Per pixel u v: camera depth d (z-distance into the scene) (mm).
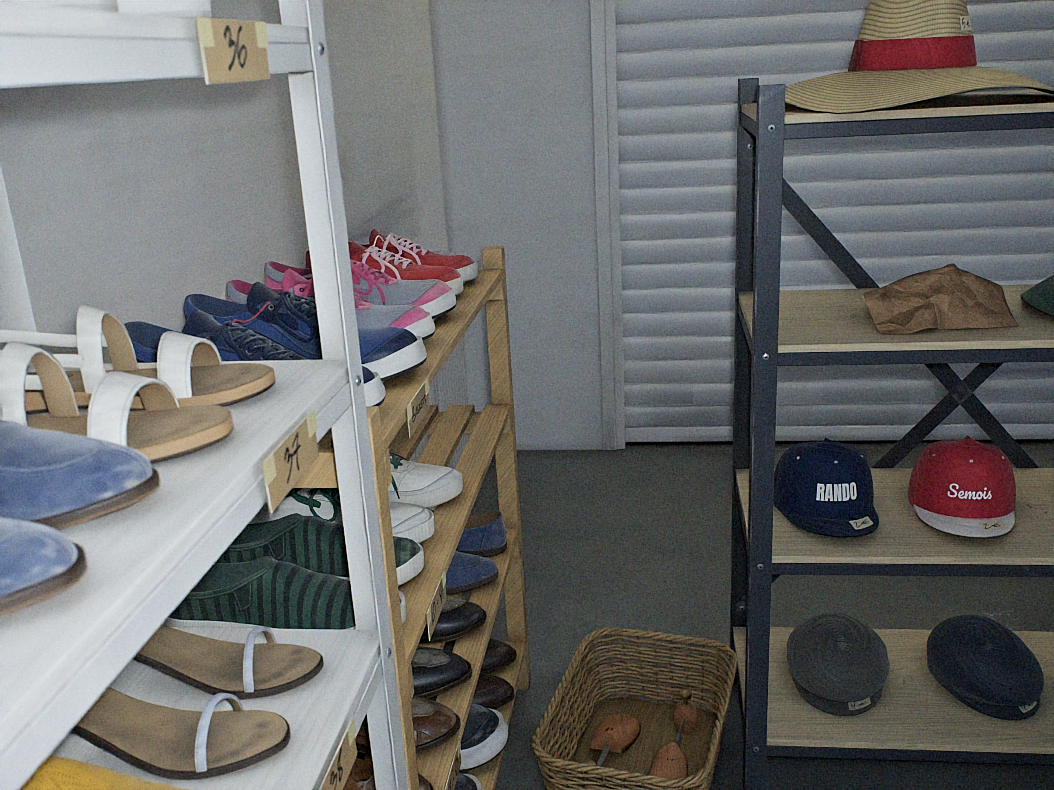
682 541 2629
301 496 1312
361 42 2213
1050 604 2247
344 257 835
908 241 2978
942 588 2336
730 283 3087
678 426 3262
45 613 480
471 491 1475
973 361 1428
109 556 534
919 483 1680
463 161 3022
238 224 1549
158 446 653
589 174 2992
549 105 2940
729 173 2975
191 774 768
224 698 808
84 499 565
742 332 1814
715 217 3020
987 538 1582
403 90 2579
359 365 873
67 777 688
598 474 3080
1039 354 1414
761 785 1700
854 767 1775
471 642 1551
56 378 705
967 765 1765
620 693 2017
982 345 1421
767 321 1441
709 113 2925
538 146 2982
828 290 1760
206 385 780
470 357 3223
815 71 2868
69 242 1102
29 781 678
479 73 2934
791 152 2942
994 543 1566
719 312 3116
